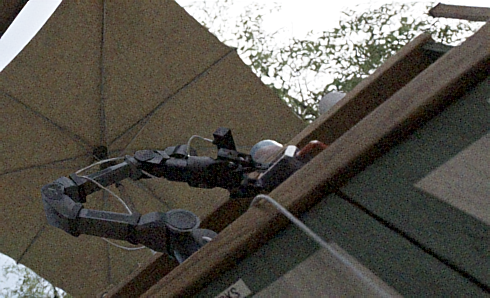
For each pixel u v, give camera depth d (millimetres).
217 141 801
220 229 893
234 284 440
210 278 471
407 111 382
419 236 330
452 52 379
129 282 965
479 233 301
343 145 415
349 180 403
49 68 1928
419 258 322
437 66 383
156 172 861
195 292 482
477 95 353
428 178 347
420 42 705
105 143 2401
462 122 351
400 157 376
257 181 737
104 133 2342
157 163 848
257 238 444
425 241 325
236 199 855
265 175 665
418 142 371
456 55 374
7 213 2376
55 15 1743
